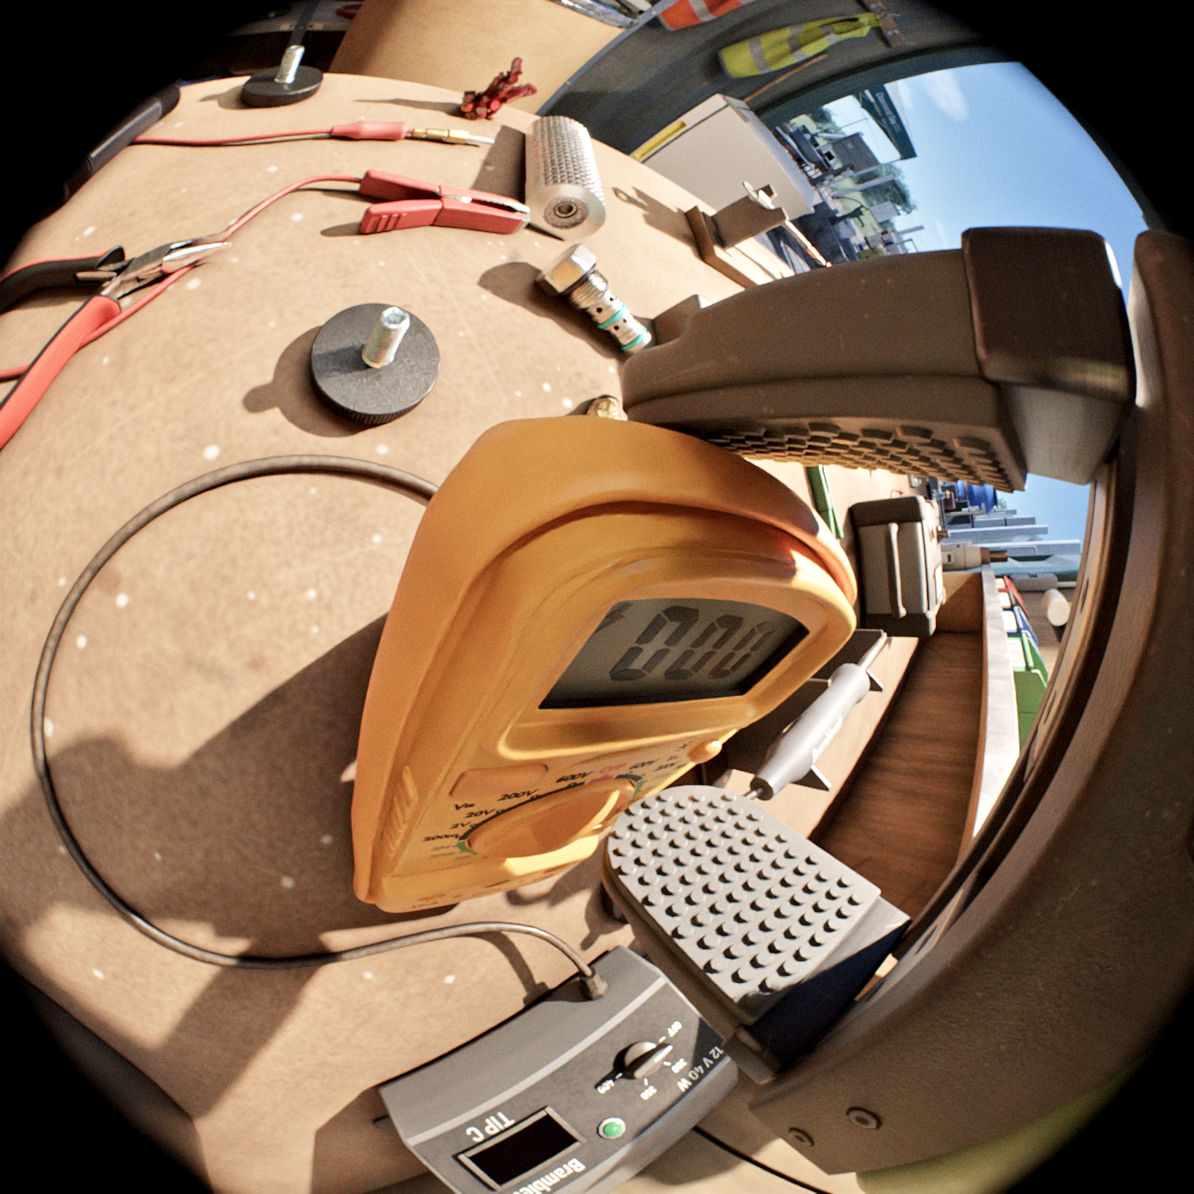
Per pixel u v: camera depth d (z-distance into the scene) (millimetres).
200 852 73
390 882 75
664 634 51
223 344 75
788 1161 80
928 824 325
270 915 84
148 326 54
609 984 150
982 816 152
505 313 141
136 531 64
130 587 65
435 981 118
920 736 479
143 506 66
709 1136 117
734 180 737
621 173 185
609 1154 76
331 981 92
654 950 58
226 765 84
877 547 383
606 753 60
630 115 964
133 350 52
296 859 94
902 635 377
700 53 558
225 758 84
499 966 138
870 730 468
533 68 312
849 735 403
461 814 57
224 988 64
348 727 110
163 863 63
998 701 244
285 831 93
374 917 108
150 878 58
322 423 102
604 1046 119
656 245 205
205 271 62
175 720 74
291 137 59
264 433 90
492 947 137
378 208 89
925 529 348
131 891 52
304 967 84
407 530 123
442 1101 85
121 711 61
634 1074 104
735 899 62
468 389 134
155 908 56
